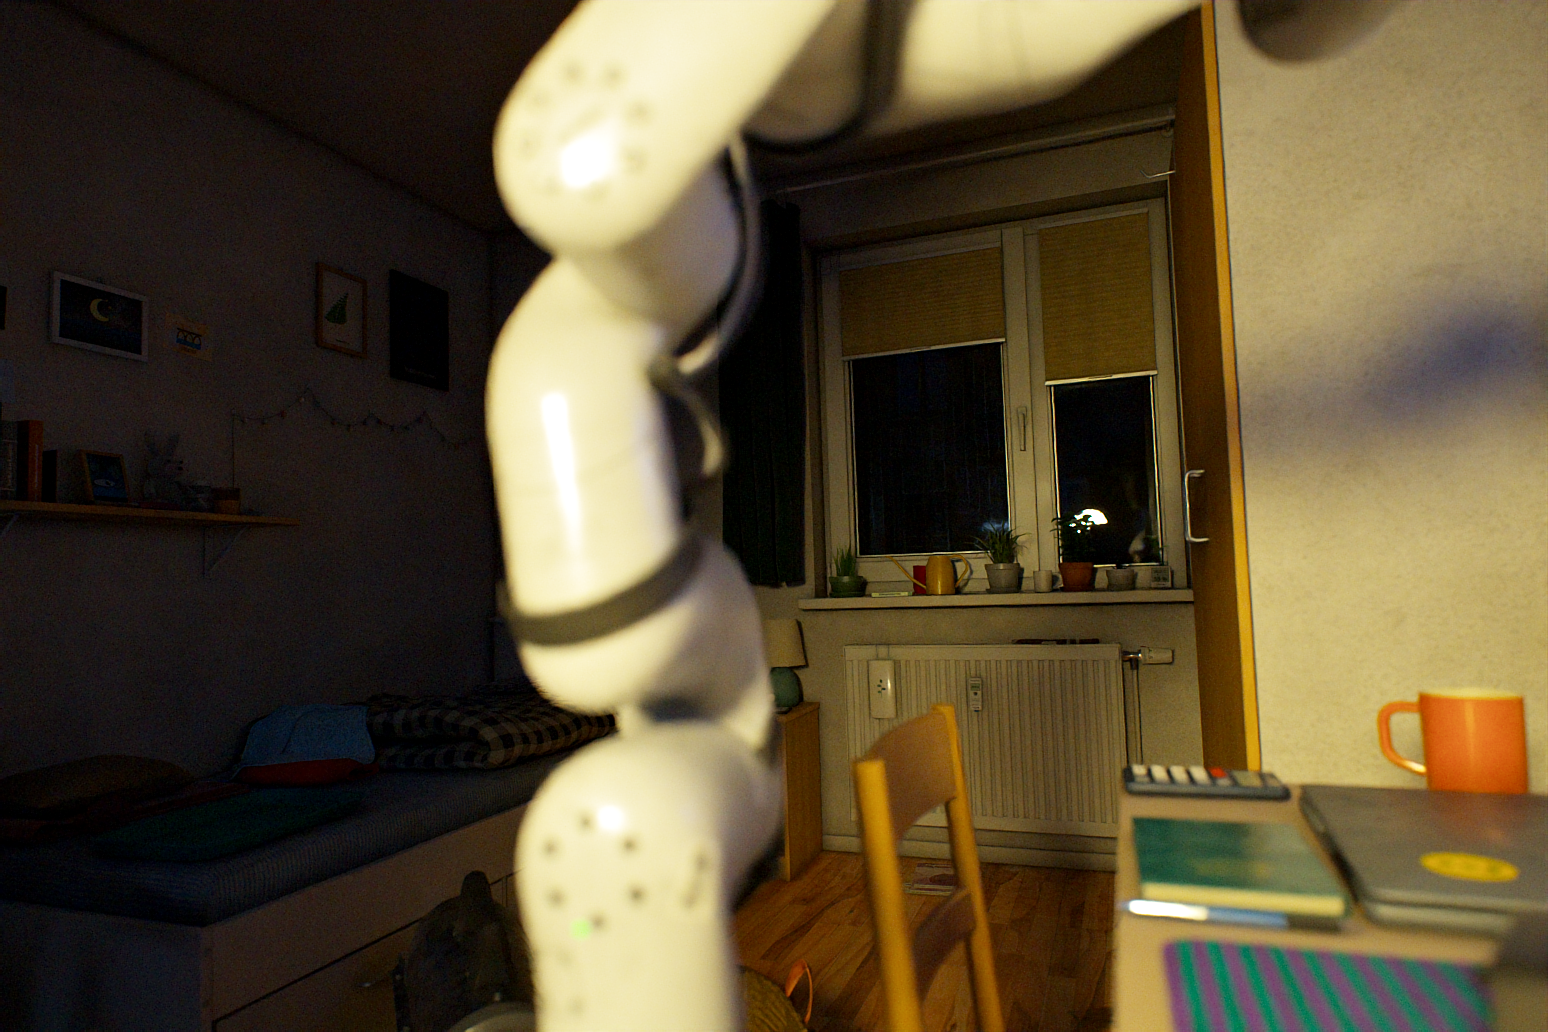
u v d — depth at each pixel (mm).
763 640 3244
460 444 3729
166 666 2541
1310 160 1320
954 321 3360
